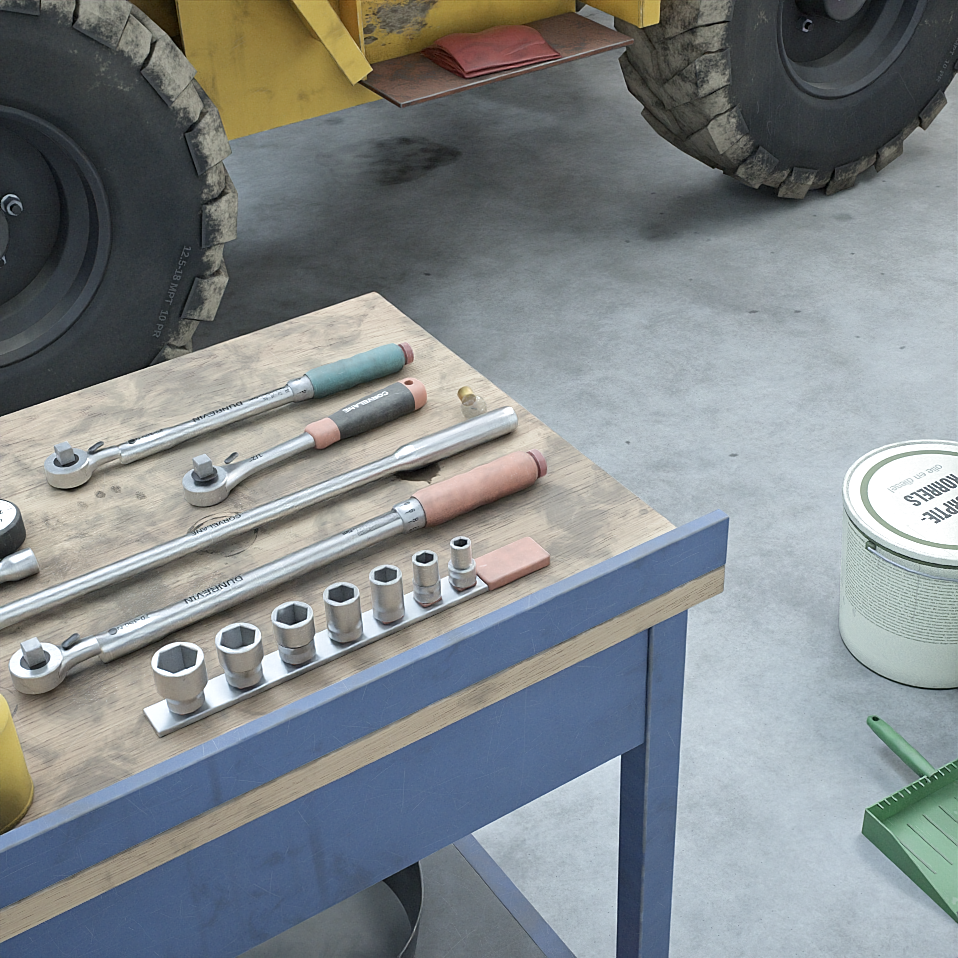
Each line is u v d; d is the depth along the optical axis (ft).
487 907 5.927
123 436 4.684
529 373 10.176
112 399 4.861
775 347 10.328
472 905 5.937
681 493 9.016
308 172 12.947
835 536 8.628
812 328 10.515
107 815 3.259
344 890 3.963
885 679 7.670
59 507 4.394
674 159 12.879
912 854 6.746
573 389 9.994
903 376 9.970
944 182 12.317
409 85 9.707
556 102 14.001
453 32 10.289
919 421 9.537
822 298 10.850
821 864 6.735
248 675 3.685
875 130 12.012
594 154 13.025
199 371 4.981
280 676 3.750
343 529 4.258
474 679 3.718
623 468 9.246
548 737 4.134
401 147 13.301
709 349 10.340
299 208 12.379
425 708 3.672
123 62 8.354
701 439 9.467
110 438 4.678
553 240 11.745
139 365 9.335
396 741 3.668
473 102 14.077
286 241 11.904
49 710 3.711
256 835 3.672
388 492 4.393
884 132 12.080
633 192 12.386
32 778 3.529
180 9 9.149
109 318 9.096
